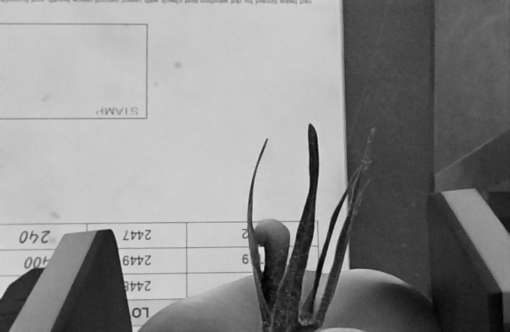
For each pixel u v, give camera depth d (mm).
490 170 600
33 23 346
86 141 339
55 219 333
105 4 349
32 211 333
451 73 1156
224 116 345
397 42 357
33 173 336
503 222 125
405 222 344
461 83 1154
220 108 345
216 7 352
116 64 345
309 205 124
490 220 116
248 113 345
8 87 341
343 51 354
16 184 335
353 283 138
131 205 336
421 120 352
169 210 337
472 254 106
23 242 331
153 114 343
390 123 351
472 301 105
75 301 106
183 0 352
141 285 331
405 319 131
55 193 335
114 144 340
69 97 342
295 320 126
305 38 352
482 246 108
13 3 347
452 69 1157
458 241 110
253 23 352
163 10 351
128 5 350
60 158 337
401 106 352
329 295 130
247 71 348
